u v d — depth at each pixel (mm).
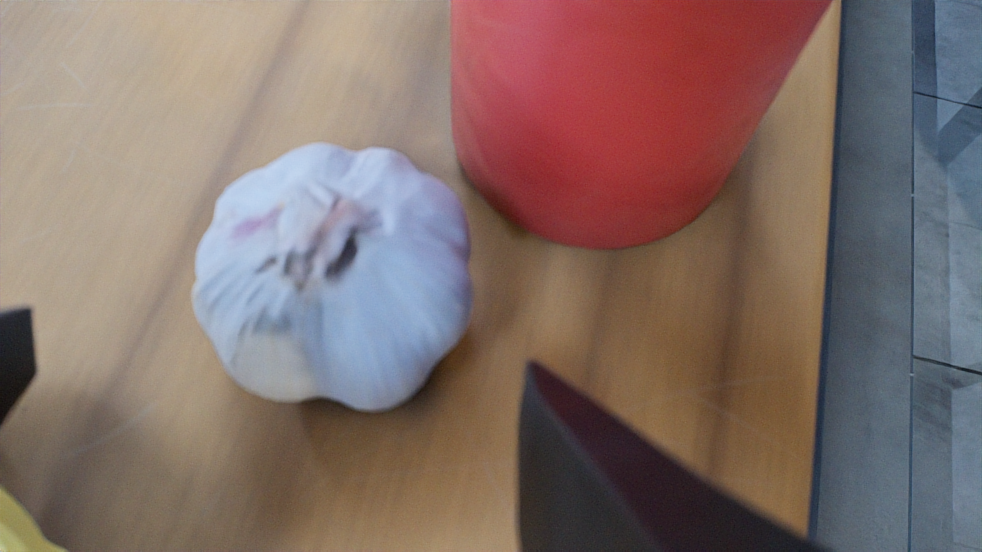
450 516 140
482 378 152
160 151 173
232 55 186
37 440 143
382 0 196
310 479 142
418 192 127
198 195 168
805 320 161
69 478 140
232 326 120
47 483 140
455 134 166
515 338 156
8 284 157
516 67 122
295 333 119
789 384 154
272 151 174
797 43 116
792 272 166
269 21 191
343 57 187
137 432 145
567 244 163
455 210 133
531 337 157
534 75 121
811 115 185
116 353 151
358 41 189
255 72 184
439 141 177
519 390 152
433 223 127
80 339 152
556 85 120
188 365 151
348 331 120
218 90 181
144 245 162
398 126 178
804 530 143
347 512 140
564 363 154
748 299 162
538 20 110
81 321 154
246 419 147
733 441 149
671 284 163
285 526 138
